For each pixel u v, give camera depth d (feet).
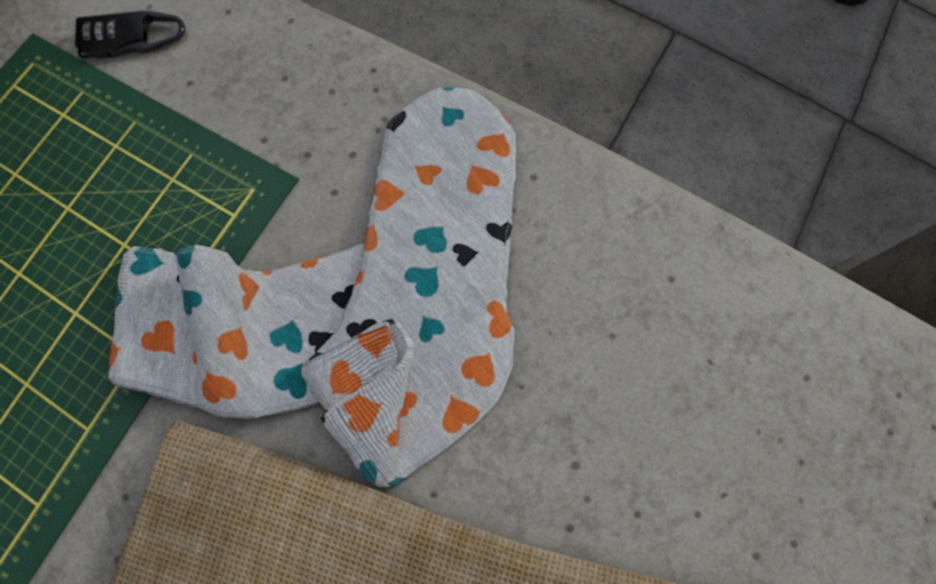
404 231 1.225
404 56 1.395
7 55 1.392
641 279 1.254
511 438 1.165
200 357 1.096
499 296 1.205
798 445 1.165
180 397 1.147
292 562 1.040
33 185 1.289
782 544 1.113
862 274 3.429
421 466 1.142
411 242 1.217
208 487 1.075
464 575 1.045
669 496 1.137
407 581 1.039
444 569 1.048
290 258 1.257
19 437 1.140
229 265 1.126
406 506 1.089
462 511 1.127
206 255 1.088
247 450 1.107
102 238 1.257
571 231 1.280
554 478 1.145
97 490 1.123
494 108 1.335
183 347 1.168
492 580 1.042
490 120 1.321
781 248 1.287
